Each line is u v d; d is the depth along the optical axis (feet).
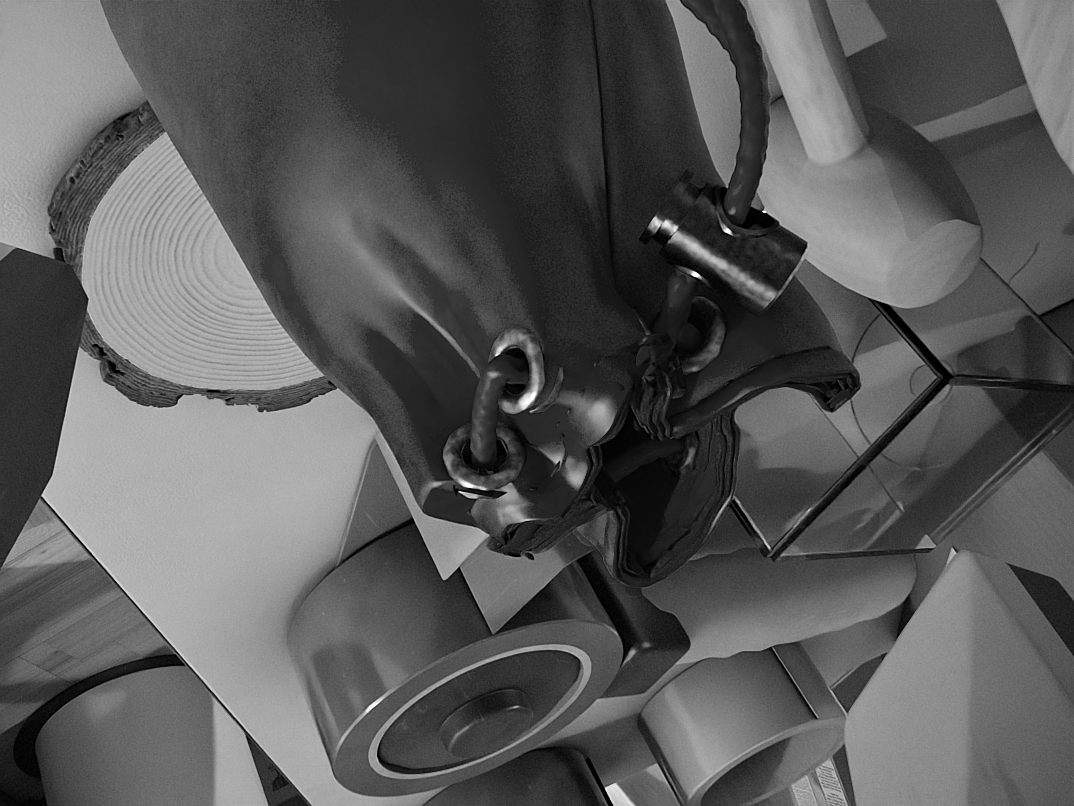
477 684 1.337
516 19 0.460
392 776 1.435
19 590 5.341
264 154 0.502
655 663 1.484
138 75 0.646
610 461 0.501
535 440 0.455
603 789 2.120
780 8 0.888
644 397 0.429
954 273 0.977
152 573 1.271
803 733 2.146
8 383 0.252
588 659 1.400
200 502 1.214
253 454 1.190
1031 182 1.352
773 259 0.416
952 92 1.186
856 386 0.445
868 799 0.320
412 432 0.469
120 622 5.809
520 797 1.976
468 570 1.303
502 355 0.424
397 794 1.481
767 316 0.441
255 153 0.507
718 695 1.986
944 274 0.975
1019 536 1.631
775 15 0.893
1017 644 0.279
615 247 0.471
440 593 1.304
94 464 1.114
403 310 0.481
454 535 1.327
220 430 1.145
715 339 0.442
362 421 1.216
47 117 0.838
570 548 1.218
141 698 5.980
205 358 1.034
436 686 1.302
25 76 0.810
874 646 2.306
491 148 0.449
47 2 0.778
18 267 0.290
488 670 1.322
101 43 0.813
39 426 0.292
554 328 0.420
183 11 0.557
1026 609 0.289
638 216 0.472
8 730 6.135
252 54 0.507
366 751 1.356
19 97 0.819
